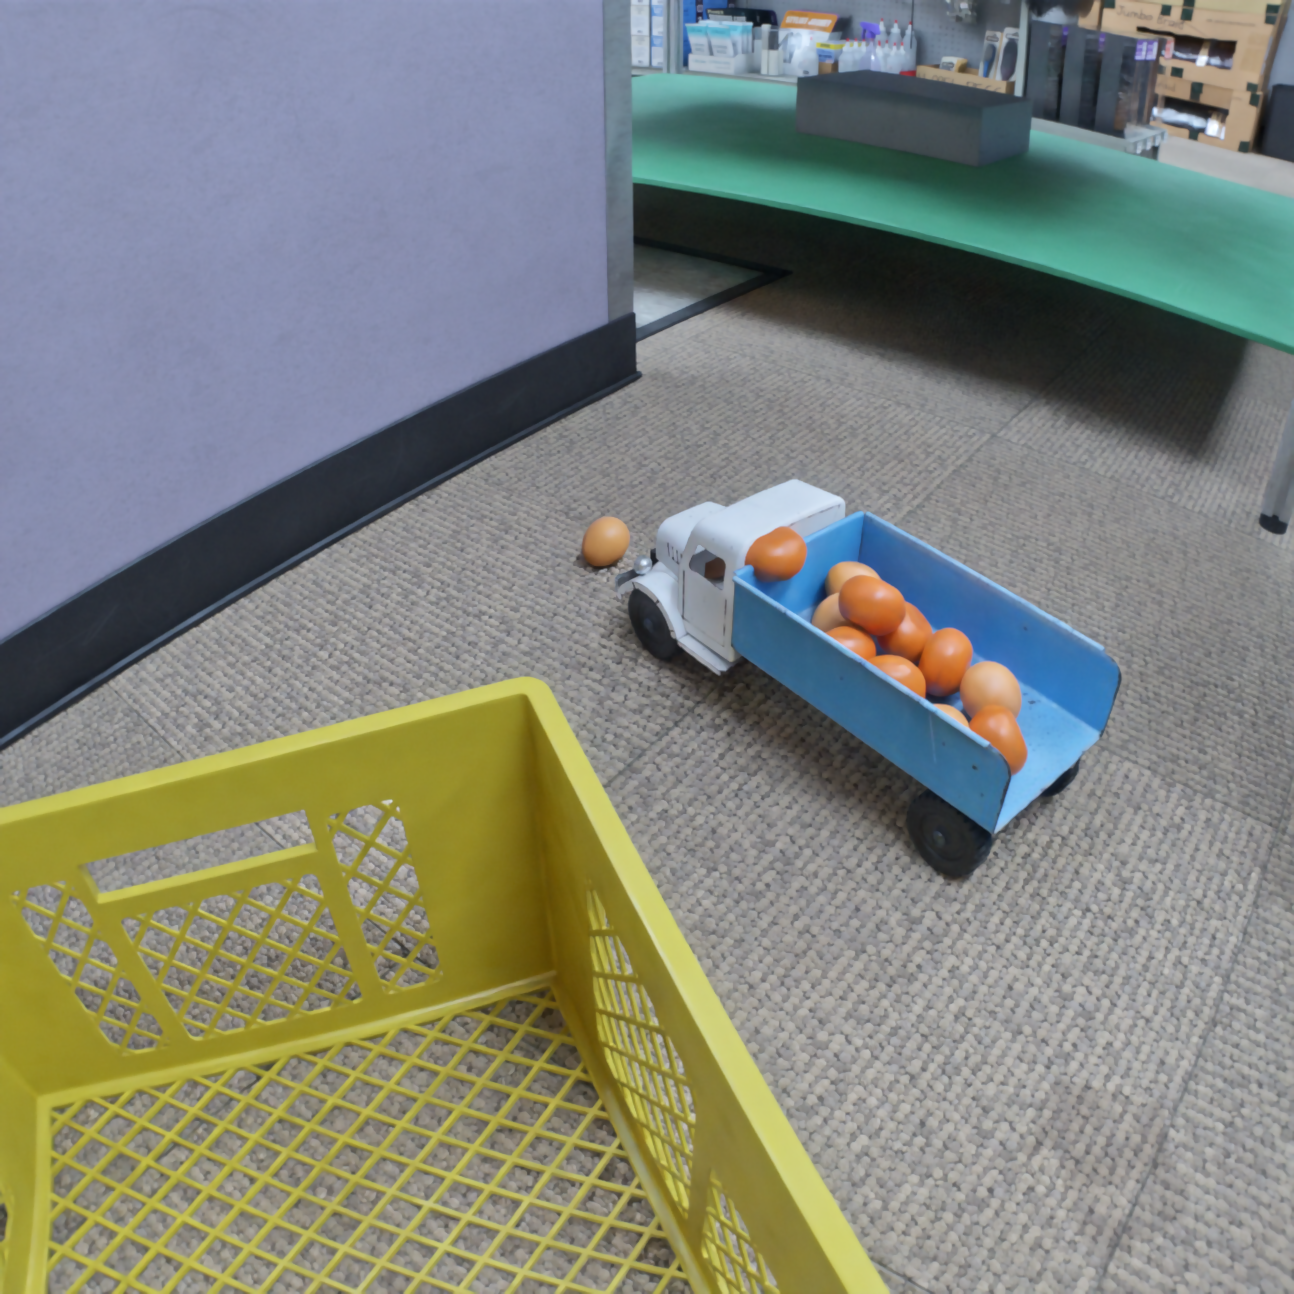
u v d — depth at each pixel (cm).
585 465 124.1
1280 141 373.0
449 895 59.3
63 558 84.3
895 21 318.8
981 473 123.2
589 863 48.2
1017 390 143.8
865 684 72.5
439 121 99.1
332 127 89.2
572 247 123.7
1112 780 81.5
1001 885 73.4
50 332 74.8
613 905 45.6
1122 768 82.6
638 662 94.7
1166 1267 48.3
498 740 53.9
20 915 47.7
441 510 116.2
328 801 51.8
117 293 78.7
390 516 115.4
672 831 78.6
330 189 92.4
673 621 89.5
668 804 80.8
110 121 70.8
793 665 78.4
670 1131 47.9
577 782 47.6
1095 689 74.1
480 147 105.2
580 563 107.4
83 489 83.6
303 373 99.6
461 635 98.0
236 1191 53.3
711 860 76.3
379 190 97.2
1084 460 126.9
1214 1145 54.1
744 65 333.0
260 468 99.9
